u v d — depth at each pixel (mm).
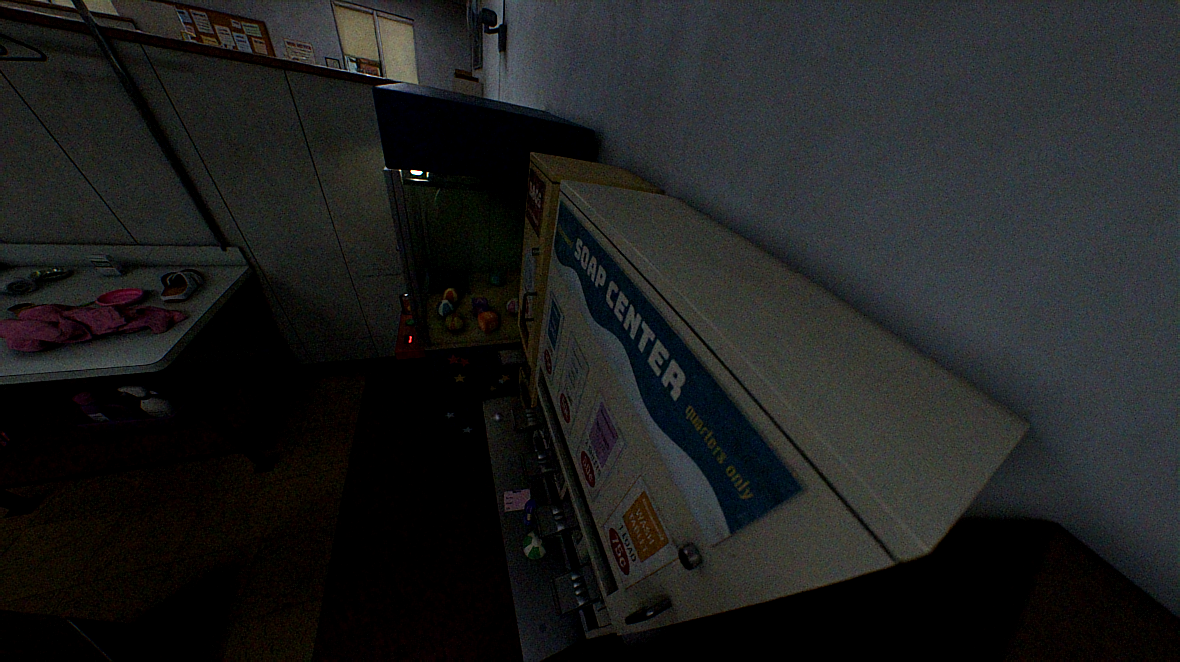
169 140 1024
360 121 1211
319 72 1061
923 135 295
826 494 171
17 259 1039
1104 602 182
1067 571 196
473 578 1310
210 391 1458
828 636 278
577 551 746
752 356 223
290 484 1413
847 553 161
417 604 1194
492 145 877
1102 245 206
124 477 1254
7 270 1024
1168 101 176
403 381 2055
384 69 5573
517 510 1058
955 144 274
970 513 285
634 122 797
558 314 643
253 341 1636
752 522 221
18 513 1069
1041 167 228
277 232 1352
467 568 1335
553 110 1404
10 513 1062
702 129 582
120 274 1134
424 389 2046
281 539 1242
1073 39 206
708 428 259
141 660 823
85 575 1001
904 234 320
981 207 263
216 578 1094
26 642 641
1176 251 180
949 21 265
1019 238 244
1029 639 155
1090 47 200
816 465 174
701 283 309
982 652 156
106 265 1099
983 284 267
